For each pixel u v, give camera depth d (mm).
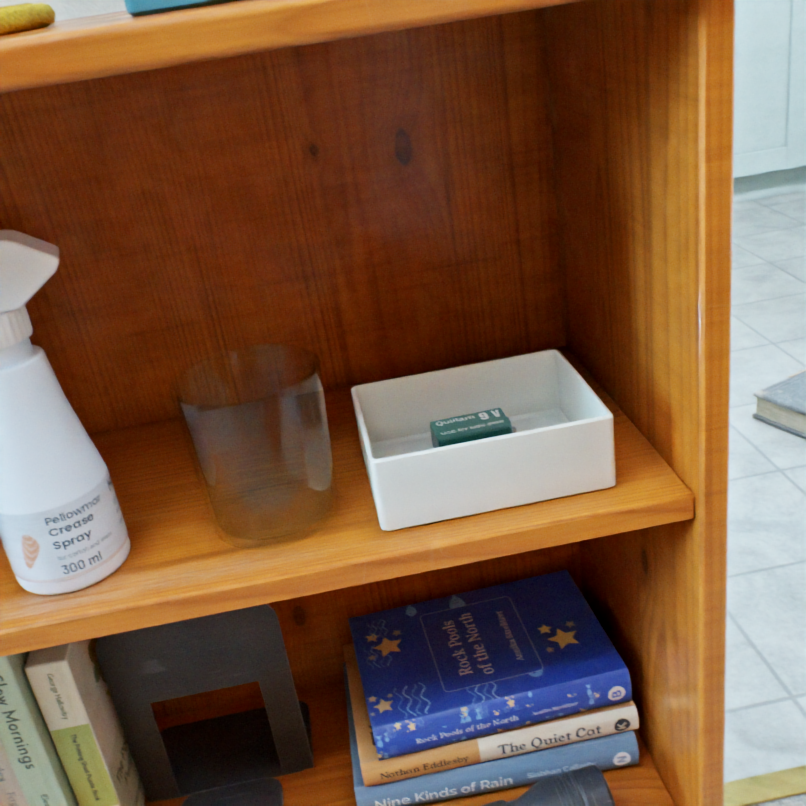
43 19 441
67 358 652
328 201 633
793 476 1631
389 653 705
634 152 494
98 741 627
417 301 671
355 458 587
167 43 357
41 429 467
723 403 472
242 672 671
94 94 585
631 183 507
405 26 367
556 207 657
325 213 636
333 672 798
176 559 512
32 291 449
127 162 604
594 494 513
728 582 1402
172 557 514
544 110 628
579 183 596
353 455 591
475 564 773
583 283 629
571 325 677
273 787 705
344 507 537
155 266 634
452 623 726
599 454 505
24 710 591
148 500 575
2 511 476
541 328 694
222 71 590
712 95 407
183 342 659
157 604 481
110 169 605
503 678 664
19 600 497
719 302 448
